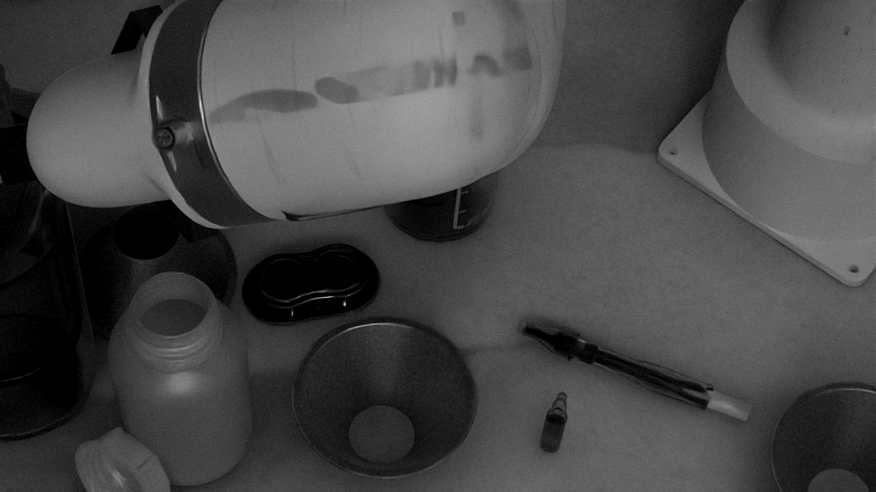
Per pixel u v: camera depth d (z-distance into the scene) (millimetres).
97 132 591
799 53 880
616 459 876
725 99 925
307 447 872
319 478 864
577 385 898
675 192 965
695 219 956
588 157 975
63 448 866
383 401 885
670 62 1013
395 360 875
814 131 895
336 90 548
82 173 599
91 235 931
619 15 1031
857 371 909
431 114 544
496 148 566
